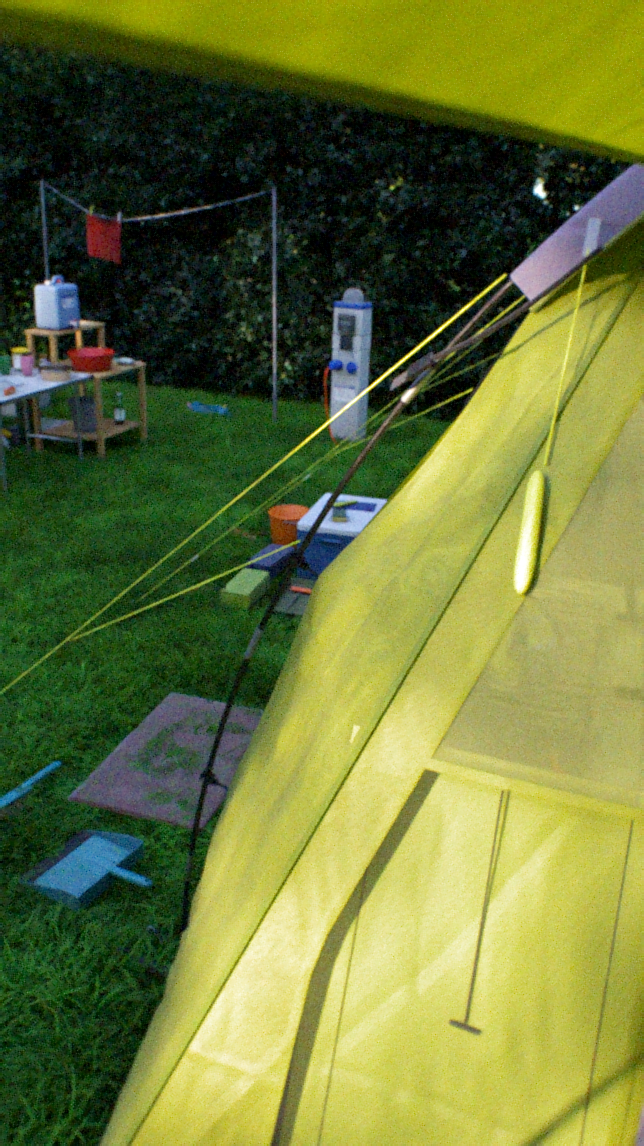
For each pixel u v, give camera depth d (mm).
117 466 5761
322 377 8366
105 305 8541
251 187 8345
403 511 1501
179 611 3850
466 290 7903
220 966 1266
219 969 1264
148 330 8465
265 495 5434
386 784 1187
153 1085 1256
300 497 5317
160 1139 1223
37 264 8331
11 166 8307
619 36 343
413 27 251
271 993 1198
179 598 3992
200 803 1937
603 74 377
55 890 2301
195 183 7930
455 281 7740
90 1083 1827
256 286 8486
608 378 1210
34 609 3805
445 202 7075
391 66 265
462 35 271
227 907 1392
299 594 4127
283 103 7514
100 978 2053
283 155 8525
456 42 274
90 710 3048
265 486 5539
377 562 1491
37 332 5816
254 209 8774
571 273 1208
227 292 8126
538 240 7718
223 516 4945
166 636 3631
